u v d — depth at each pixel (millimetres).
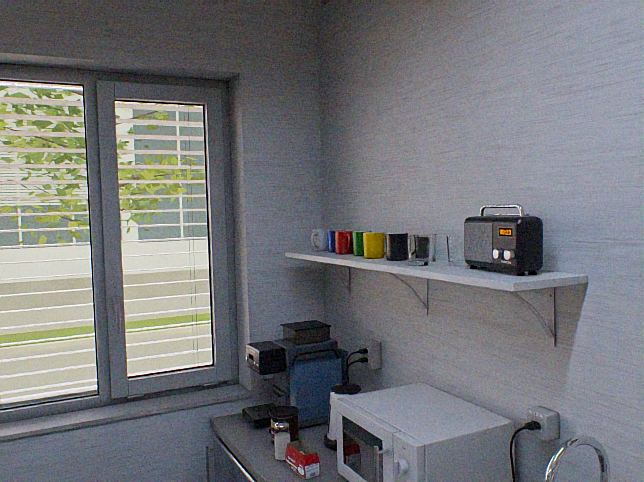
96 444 2440
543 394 1671
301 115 2803
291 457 2035
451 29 1949
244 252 2729
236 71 2650
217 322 2807
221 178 2789
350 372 2696
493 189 1810
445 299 2048
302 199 2822
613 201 1441
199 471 2643
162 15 2495
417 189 2163
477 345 1911
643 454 1402
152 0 2474
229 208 2835
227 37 2625
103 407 2570
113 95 2558
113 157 2567
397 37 2229
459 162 1946
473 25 1854
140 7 2453
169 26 2509
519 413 1758
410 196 2205
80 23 2352
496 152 1791
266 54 2711
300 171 2811
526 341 1719
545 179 1626
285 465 2078
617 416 1460
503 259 1566
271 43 2720
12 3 2242
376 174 2411
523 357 1733
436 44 2023
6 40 2238
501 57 1752
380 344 2439
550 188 1612
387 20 2284
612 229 1447
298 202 2813
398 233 2106
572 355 1574
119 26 2419
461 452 1631
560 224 1588
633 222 1396
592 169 1490
